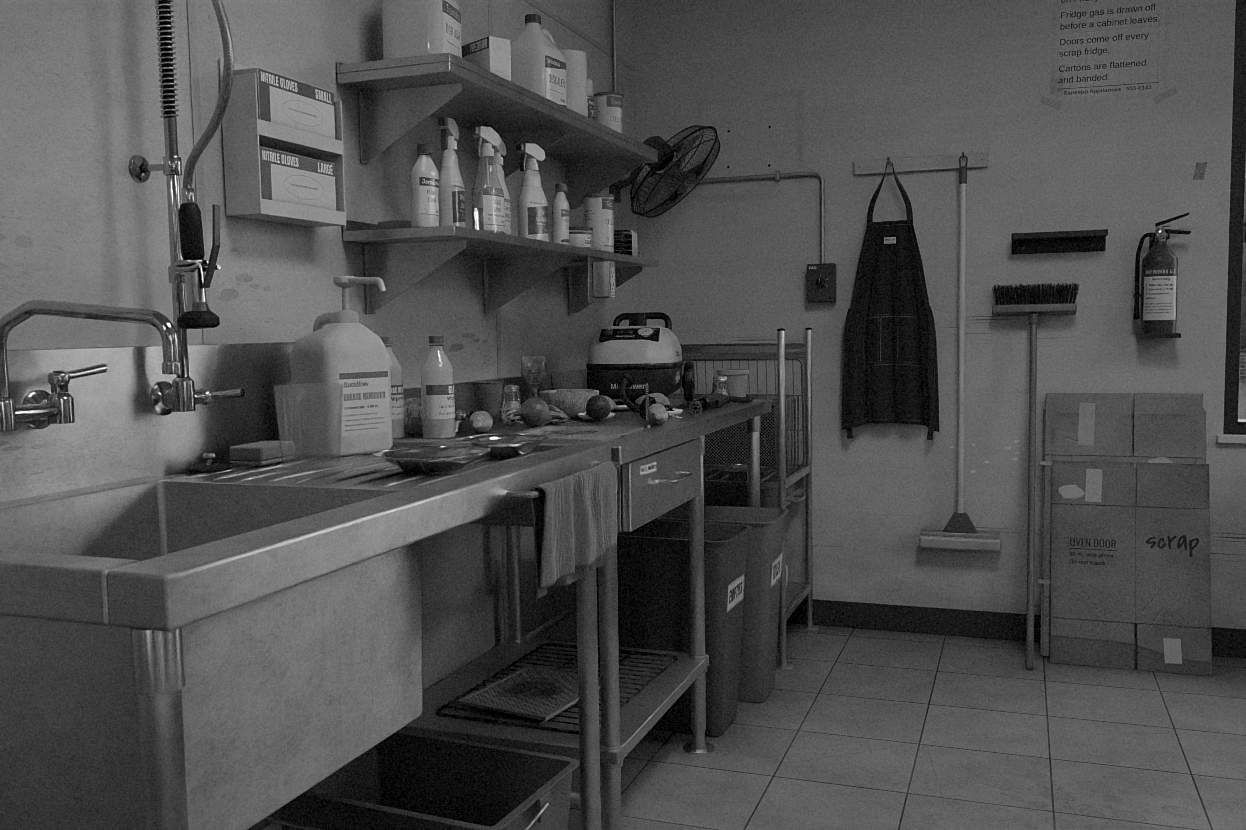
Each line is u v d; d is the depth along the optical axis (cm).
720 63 410.5
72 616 107.9
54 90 169.4
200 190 199.4
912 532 400.5
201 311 168.2
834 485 408.9
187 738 117.4
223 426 202.5
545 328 345.4
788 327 409.9
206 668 119.8
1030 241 378.4
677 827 249.5
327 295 236.7
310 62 230.1
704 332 421.2
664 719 308.3
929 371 384.8
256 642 127.6
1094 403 372.2
